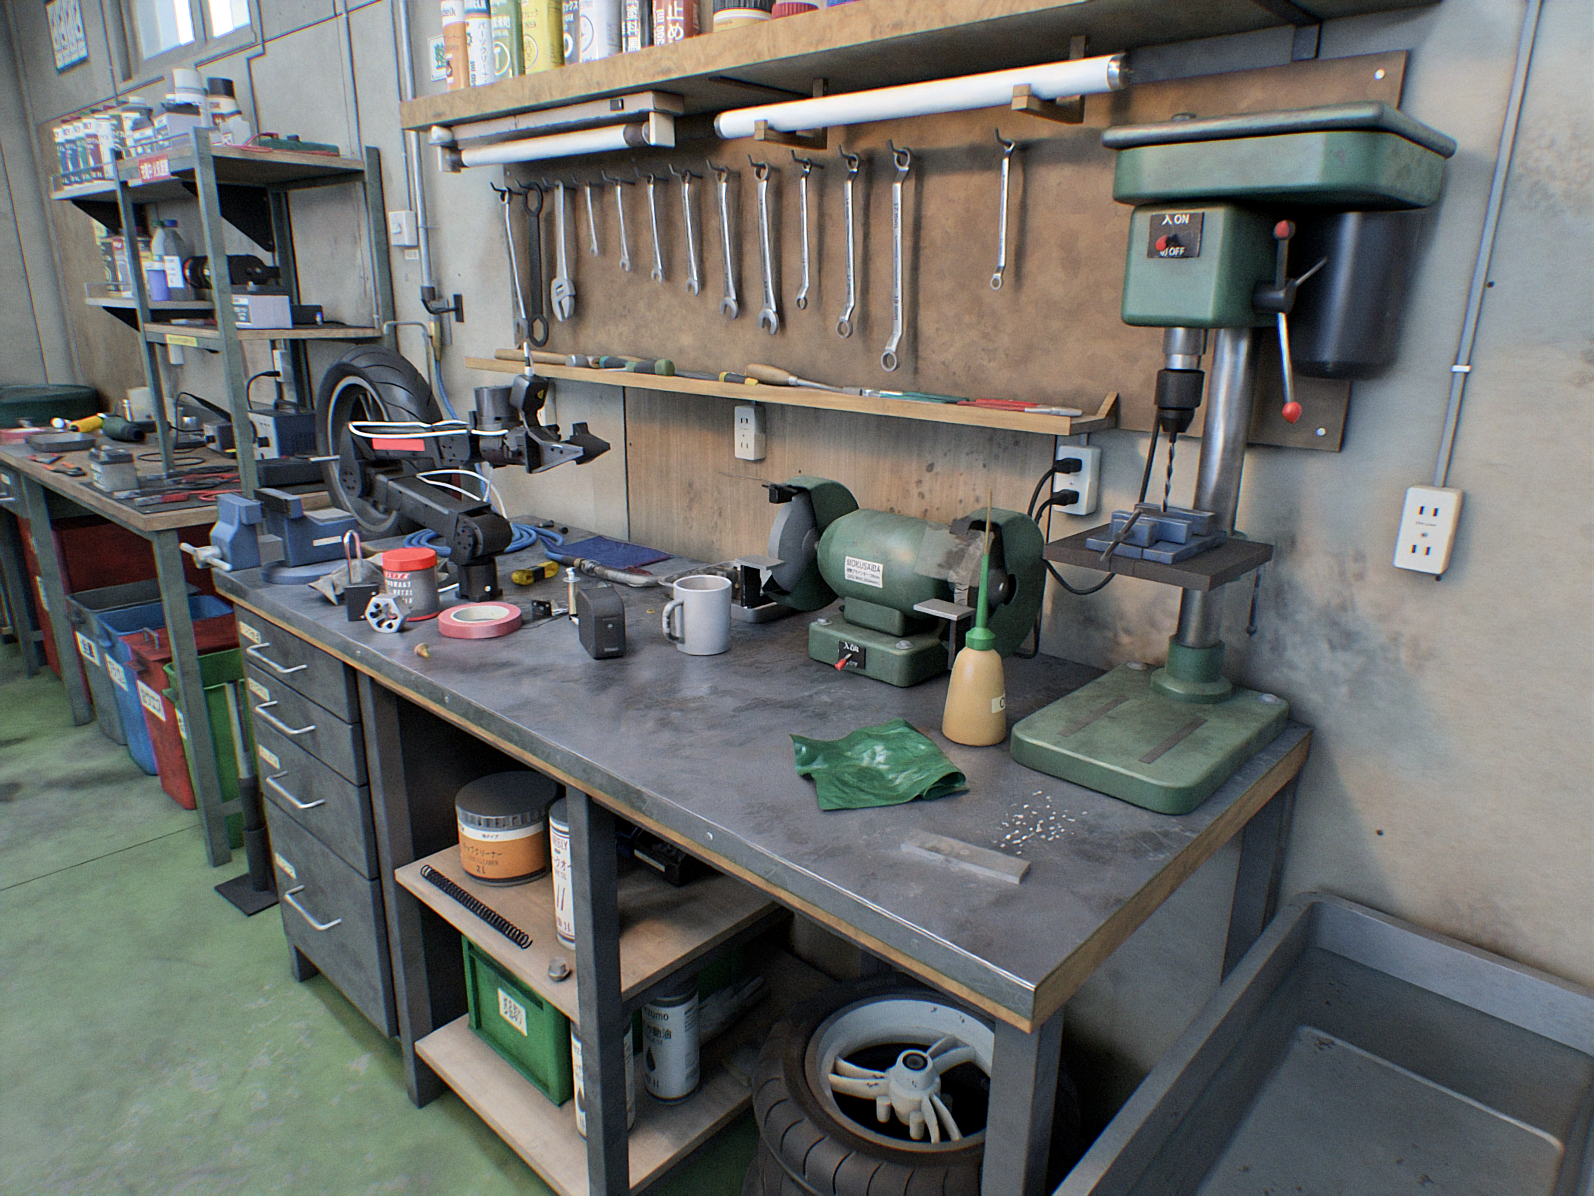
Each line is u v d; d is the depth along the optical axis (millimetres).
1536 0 922
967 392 1393
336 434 2257
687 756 1088
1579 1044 1033
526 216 1984
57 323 4377
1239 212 893
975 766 1075
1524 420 997
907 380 1456
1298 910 1160
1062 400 1300
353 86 2358
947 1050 1382
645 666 1345
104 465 2373
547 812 1551
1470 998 1094
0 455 2991
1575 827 1039
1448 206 1003
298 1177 1580
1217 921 1328
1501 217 977
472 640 1434
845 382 1533
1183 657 1164
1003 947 778
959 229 1349
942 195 1356
